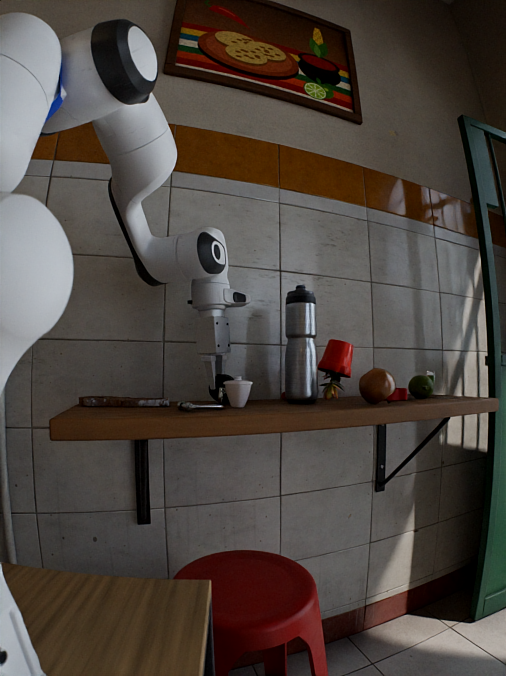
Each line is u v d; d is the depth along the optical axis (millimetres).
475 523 1174
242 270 909
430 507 1092
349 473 986
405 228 1115
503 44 1203
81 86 320
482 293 1238
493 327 987
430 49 1301
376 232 1069
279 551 900
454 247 1196
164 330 835
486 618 942
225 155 910
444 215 1191
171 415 551
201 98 903
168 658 262
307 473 940
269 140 968
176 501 818
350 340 1010
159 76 863
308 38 1040
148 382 813
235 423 561
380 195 1087
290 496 920
